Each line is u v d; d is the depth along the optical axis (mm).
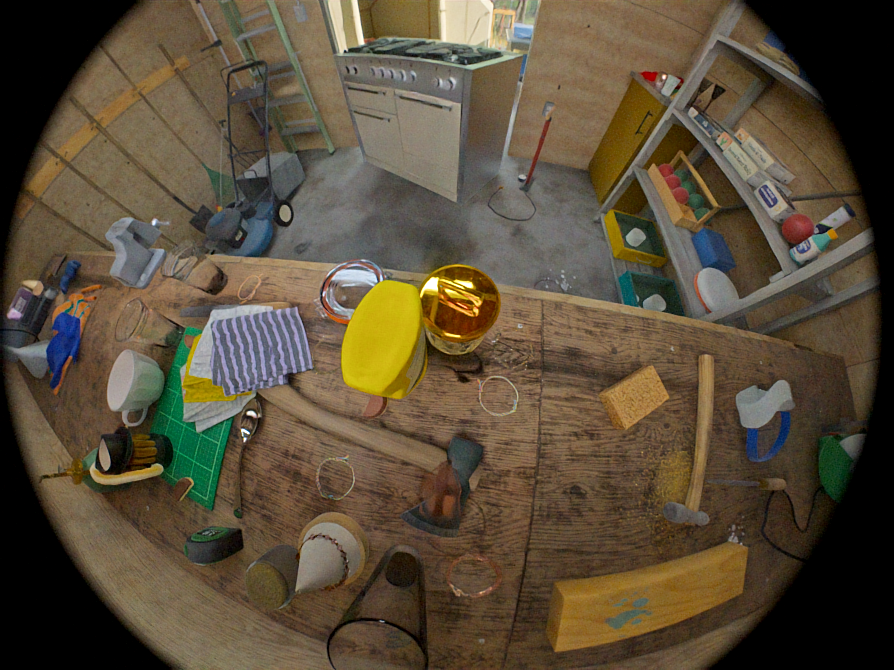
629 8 726
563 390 327
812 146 339
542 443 299
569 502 266
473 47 1061
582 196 1774
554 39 1049
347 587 224
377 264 1498
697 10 549
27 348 265
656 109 921
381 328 168
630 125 1180
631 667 139
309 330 368
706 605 147
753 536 197
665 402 311
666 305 1220
